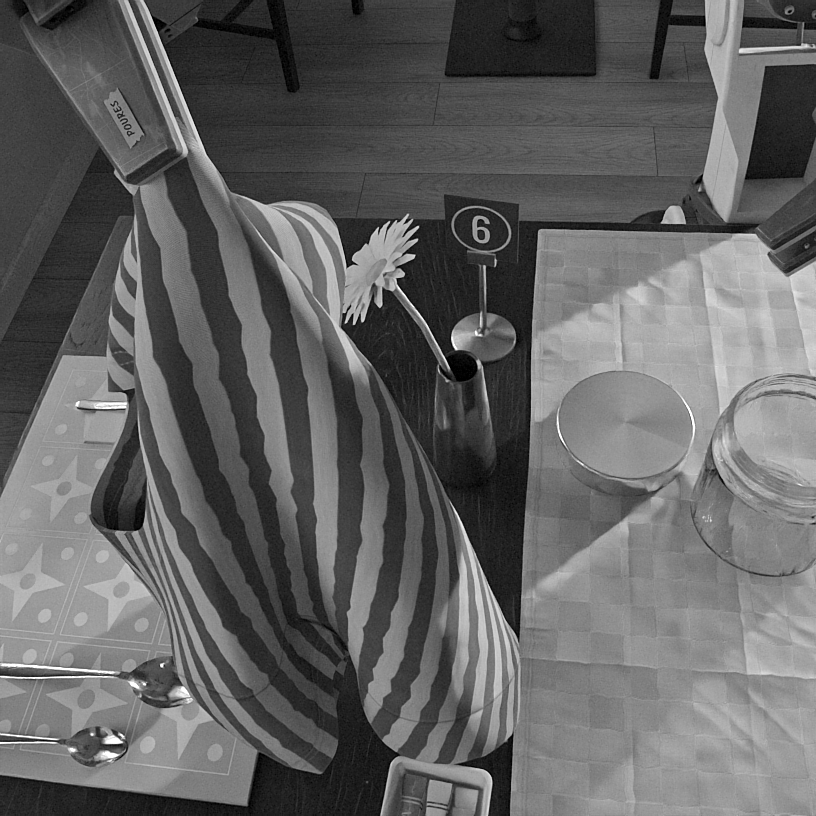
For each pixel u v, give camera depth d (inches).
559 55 91.75
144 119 10.12
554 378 30.55
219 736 24.00
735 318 31.51
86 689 25.06
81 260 79.84
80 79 10.20
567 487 27.95
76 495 29.03
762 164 36.70
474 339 31.46
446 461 27.44
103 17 10.01
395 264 21.35
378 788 23.07
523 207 79.31
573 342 31.43
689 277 32.84
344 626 18.11
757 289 32.21
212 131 89.79
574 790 22.63
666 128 84.43
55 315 75.95
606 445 27.53
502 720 21.06
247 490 15.24
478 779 22.07
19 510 28.85
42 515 28.67
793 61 31.73
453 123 87.38
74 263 79.68
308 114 90.18
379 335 32.38
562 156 83.10
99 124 10.25
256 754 23.64
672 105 86.48
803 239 20.04
